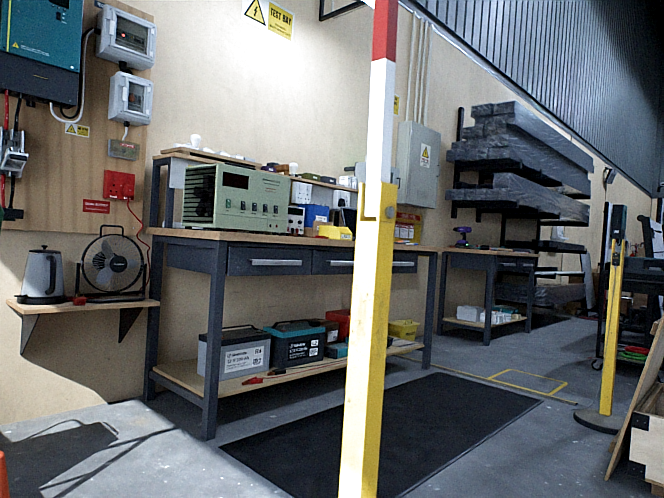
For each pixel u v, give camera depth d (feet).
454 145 15.056
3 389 6.273
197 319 8.462
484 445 6.655
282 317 10.041
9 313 6.271
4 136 5.825
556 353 13.251
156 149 7.682
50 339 6.666
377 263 2.530
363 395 2.549
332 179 9.713
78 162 6.654
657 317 14.608
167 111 7.786
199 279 8.443
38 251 5.978
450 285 15.782
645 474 5.598
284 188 7.191
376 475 2.648
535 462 6.219
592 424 7.555
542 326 18.080
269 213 6.988
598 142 29.918
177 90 7.898
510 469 5.970
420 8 13.553
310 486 5.223
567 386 9.959
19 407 6.427
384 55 2.526
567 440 7.034
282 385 8.755
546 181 17.335
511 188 13.720
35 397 6.567
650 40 41.907
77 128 6.616
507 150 13.990
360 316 2.583
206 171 6.984
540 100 21.446
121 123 7.074
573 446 6.826
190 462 5.604
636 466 5.661
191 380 6.958
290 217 7.834
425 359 10.578
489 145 13.935
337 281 11.340
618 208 21.758
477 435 6.976
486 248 13.789
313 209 8.335
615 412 8.470
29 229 6.248
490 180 17.711
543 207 15.953
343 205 9.835
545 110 22.216
